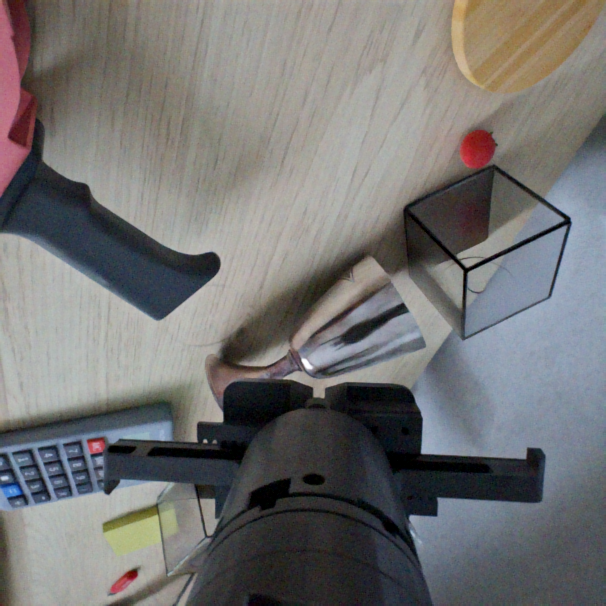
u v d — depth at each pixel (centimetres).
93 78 20.1
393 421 17.0
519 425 42.9
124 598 64.3
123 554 52.0
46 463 34.8
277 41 21.8
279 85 23.3
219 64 21.6
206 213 26.8
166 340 32.7
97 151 22.2
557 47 26.5
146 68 20.6
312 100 24.4
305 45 22.4
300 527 9.1
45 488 37.2
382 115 26.6
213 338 34.4
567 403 38.8
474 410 47.7
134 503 47.1
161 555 58.7
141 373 34.1
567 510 38.8
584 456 37.5
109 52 19.6
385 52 24.1
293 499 10.2
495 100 28.8
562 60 27.2
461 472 16.4
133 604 67.3
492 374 45.7
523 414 42.6
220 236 28.3
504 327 44.4
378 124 26.9
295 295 34.4
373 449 14.5
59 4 18.0
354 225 31.7
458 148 30.4
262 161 25.8
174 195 25.3
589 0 25.1
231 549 9.2
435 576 52.9
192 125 23.0
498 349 45.0
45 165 19.2
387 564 8.7
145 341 32.0
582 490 37.7
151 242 23.0
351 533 9.1
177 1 19.3
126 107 21.4
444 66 25.9
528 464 16.9
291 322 36.4
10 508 37.6
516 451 43.2
